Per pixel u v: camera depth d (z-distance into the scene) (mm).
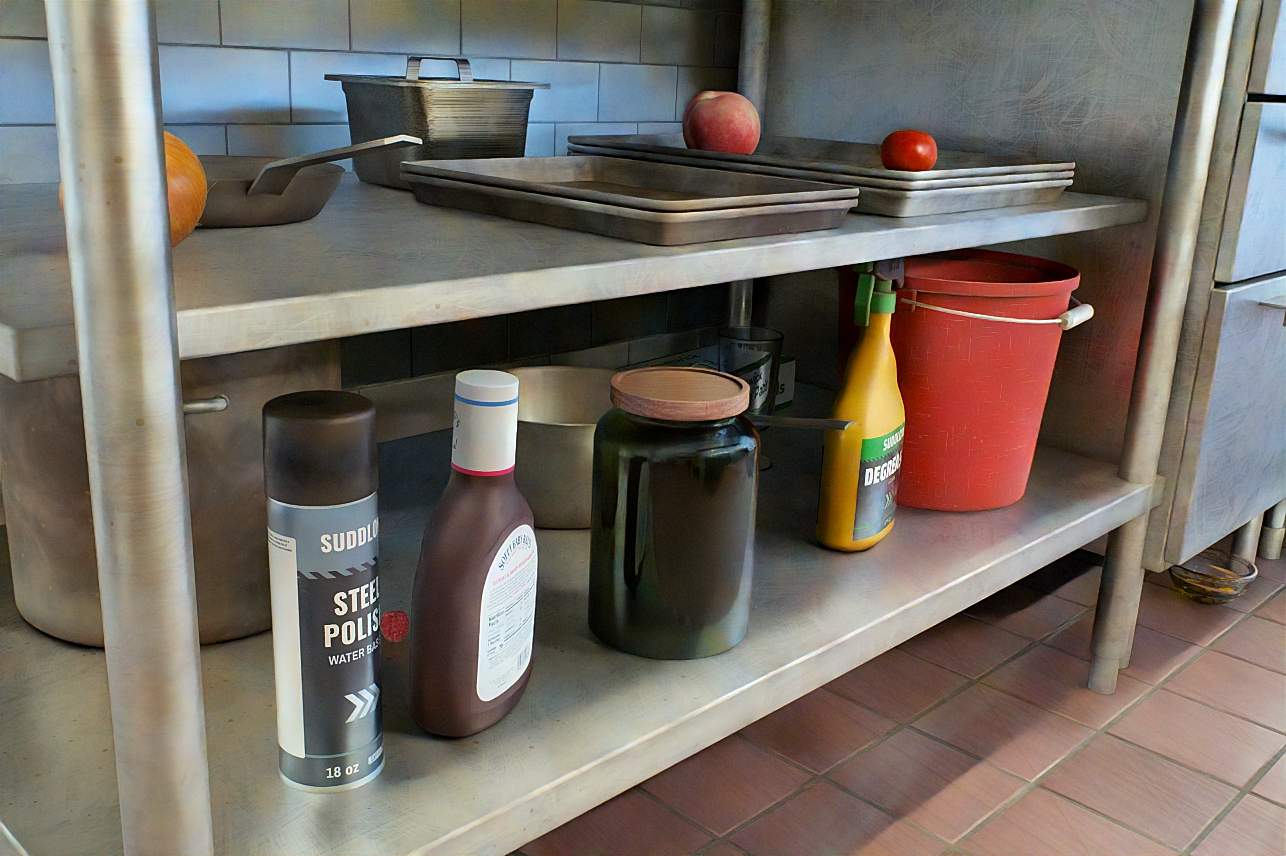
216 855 685
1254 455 1543
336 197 1075
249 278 685
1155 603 1738
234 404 881
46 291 627
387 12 1398
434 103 1113
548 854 1132
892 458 1161
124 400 515
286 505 697
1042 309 1213
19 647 908
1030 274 1364
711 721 874
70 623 907
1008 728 1386
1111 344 1442
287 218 888
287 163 789
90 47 474
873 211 1121
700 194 1119
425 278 708
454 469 788
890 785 1266
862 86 1617
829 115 1662
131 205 496
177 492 541
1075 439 1495
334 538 702
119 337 507
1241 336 1404
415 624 783
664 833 1171
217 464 885
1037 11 1433
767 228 941
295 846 696
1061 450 1503
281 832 708
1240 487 1532
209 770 765
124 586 539
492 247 834
